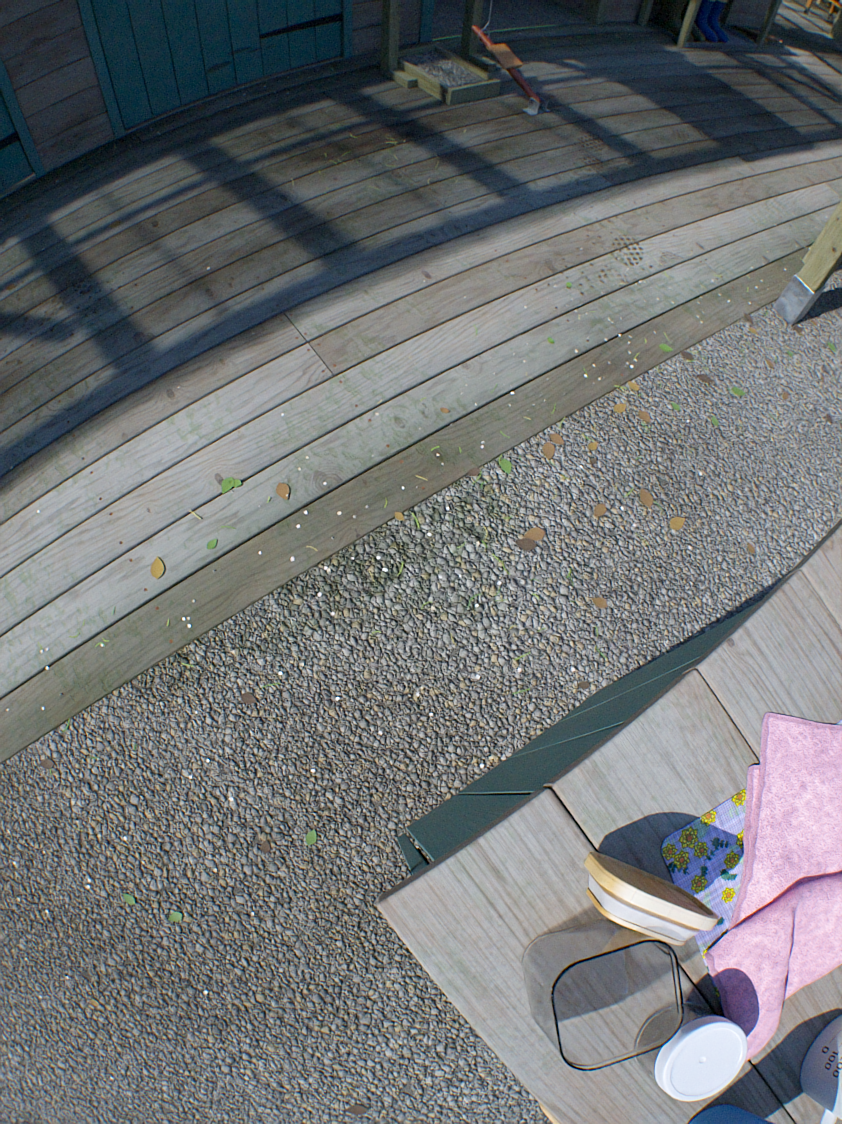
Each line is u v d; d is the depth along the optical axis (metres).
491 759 1.194
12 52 1.263
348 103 1.916
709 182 1.871
